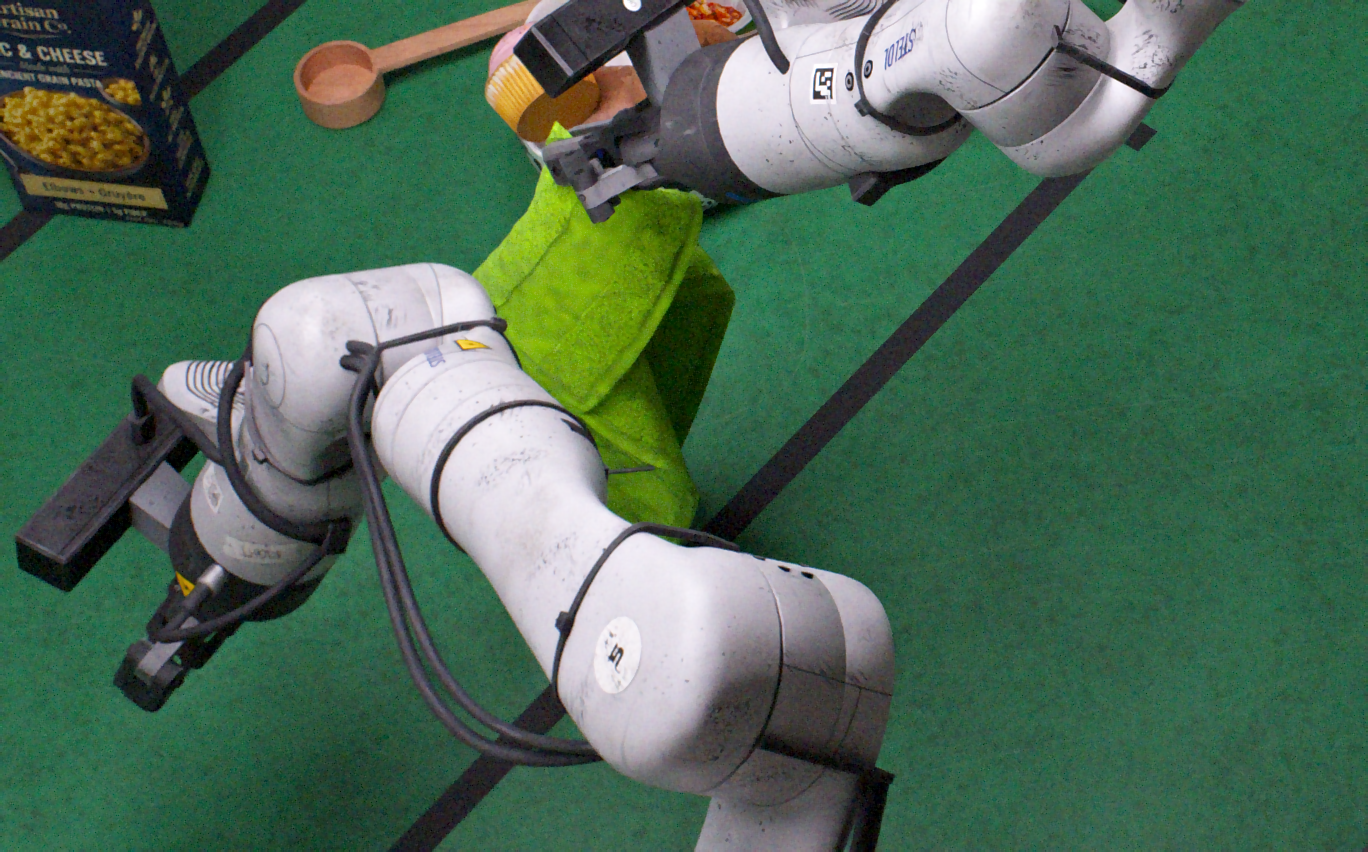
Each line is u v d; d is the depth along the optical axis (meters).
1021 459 2.232
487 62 2.432
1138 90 1.651
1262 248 2.320
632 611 1.458
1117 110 1.659
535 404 1.608
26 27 2.225
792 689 1.454
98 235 2.358
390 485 2.237
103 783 2.122
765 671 1.446
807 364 2.279
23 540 1.845
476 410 1.606
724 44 1.805
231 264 2.340
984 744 2.117
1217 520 2.202
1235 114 2.384
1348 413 2.244
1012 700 2.134
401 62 2.403
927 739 2.121
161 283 2.333
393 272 1.716
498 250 1.983
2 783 2.124
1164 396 2.256
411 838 2.094
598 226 1.934
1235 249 2.320
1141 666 2.144
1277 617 2.160
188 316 2.317
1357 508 2.203
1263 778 2.098
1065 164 1.672
